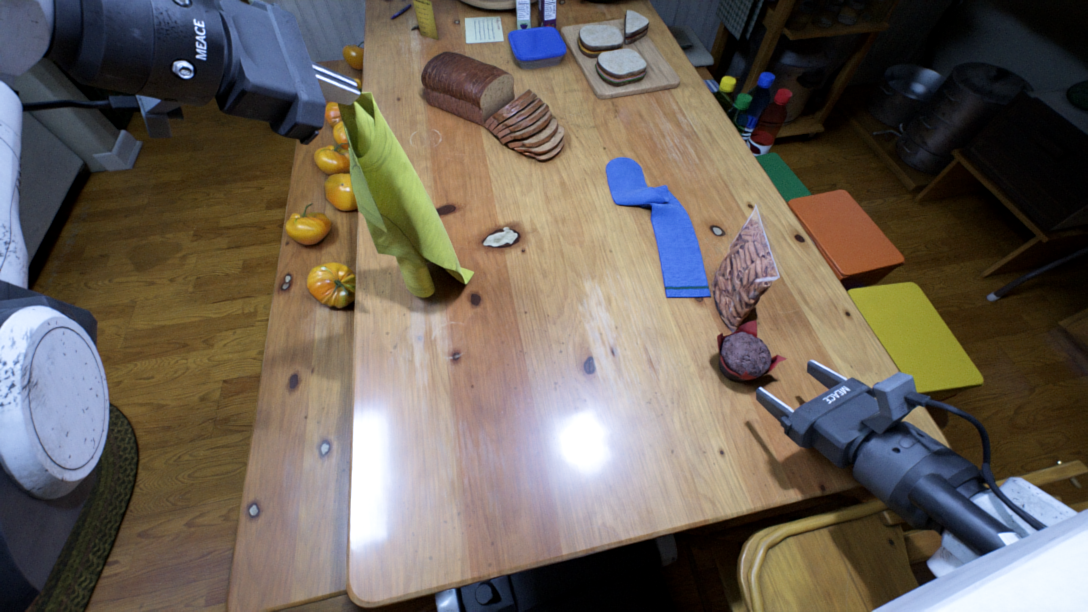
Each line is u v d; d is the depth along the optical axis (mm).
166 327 1564
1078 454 1385
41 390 163
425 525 582
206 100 340
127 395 1428
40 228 1675
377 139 509
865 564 567
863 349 735
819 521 583
